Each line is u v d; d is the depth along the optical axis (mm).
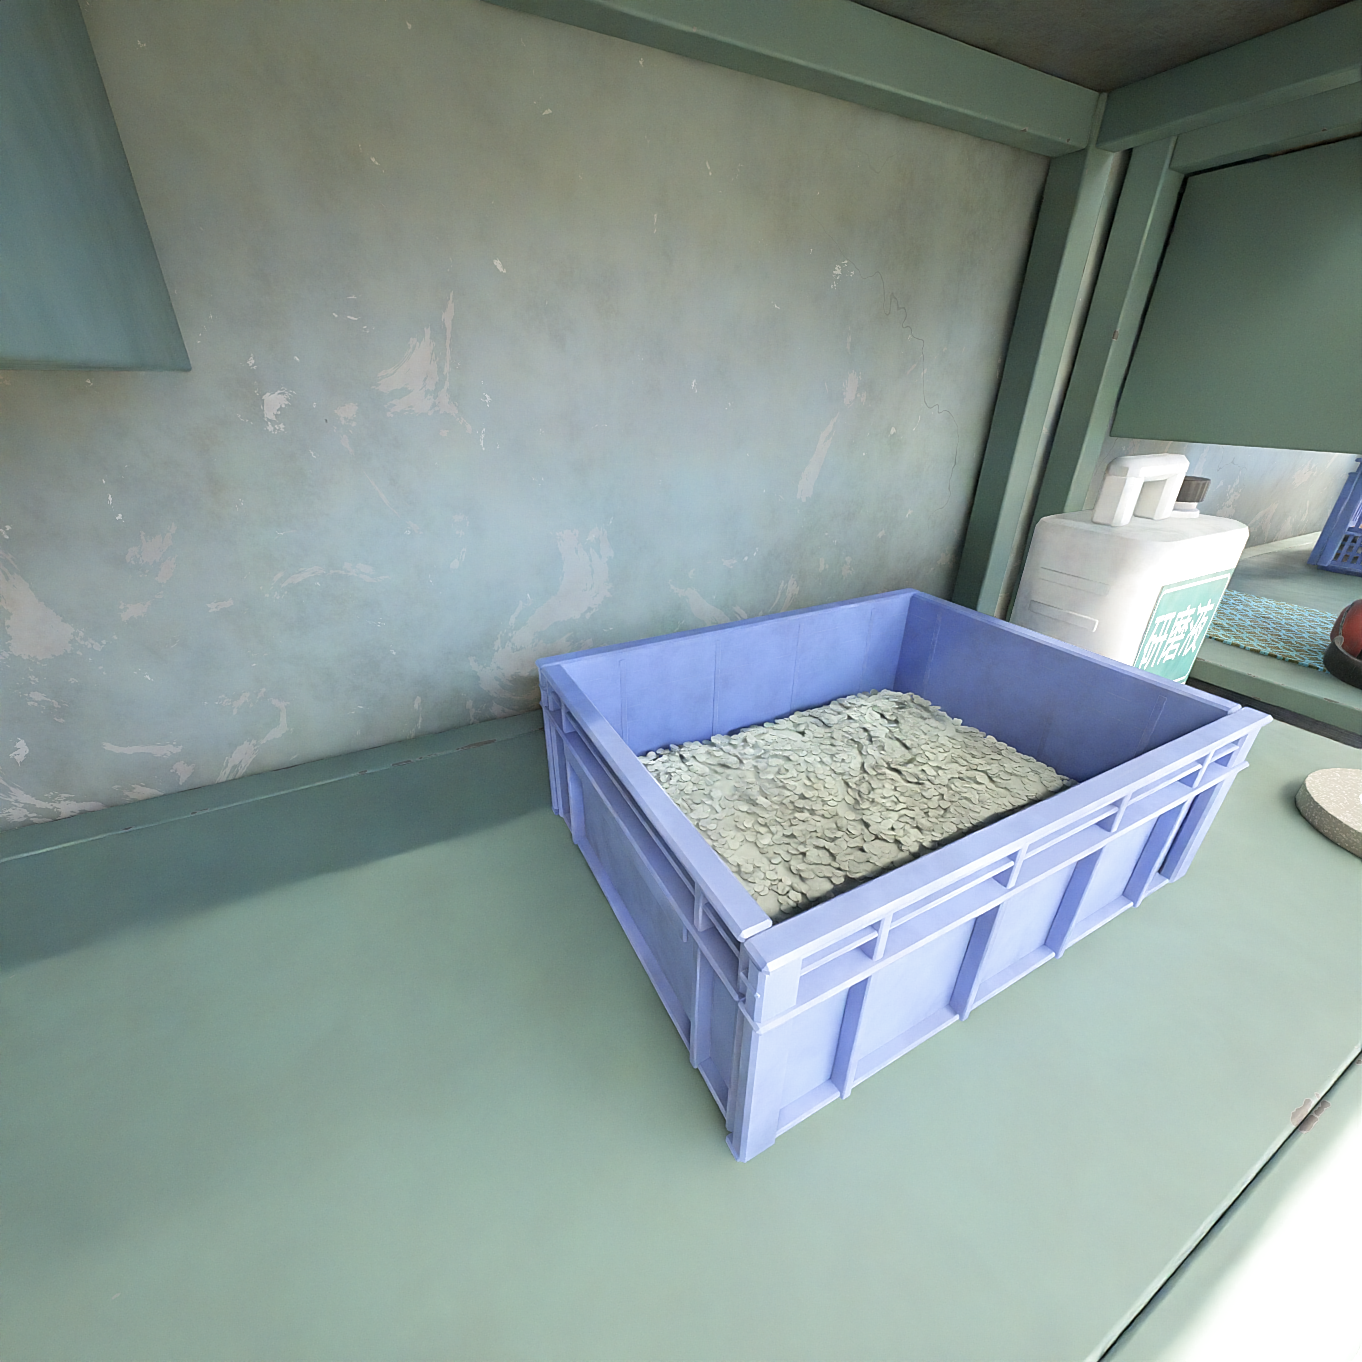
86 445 442
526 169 500
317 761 585
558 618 675
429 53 445
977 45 579
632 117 520
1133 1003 361
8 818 509
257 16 399
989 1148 292
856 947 263
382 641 595
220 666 538
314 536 532
